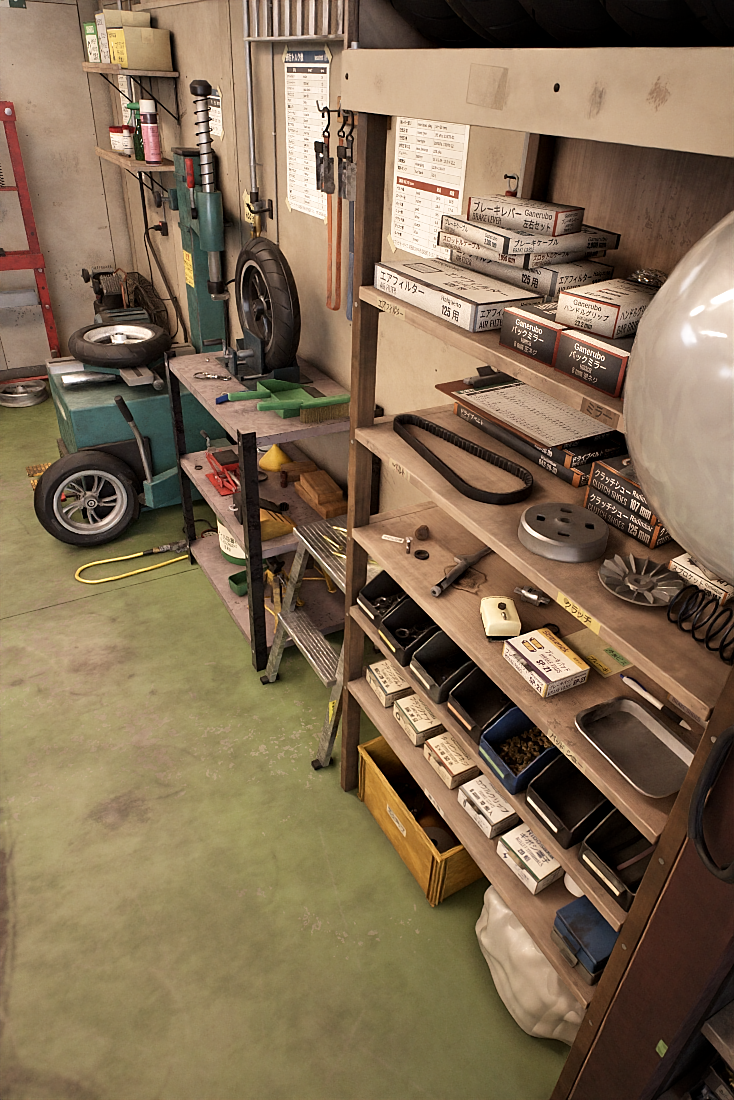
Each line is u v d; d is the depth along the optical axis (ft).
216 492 8.044
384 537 4.946
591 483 3.792
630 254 4.037
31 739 6.964
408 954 5.403
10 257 12.561
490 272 3.982
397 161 5.803
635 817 3.148
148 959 5.295
